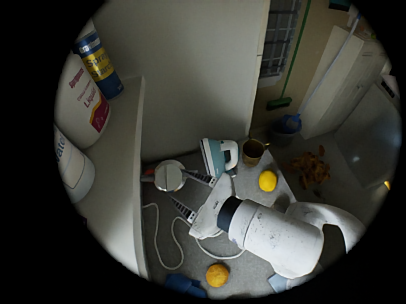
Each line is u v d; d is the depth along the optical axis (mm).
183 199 609
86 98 212
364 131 1363
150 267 445
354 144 1500
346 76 1151
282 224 204
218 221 245
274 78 1346
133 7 293
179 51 404
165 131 614
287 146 1822
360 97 1508
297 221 209
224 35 409
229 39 422
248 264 464
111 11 279
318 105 1534
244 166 704
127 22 311
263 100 1539
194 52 419
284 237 189
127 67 387
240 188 639
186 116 590
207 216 262
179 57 416
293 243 181
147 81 436
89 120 218
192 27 369
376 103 1204
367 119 1321
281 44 1078
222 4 349
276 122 1817
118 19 299
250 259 475
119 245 148
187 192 628
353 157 1520
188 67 447
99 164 215
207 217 261
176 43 386
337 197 1416
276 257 184
